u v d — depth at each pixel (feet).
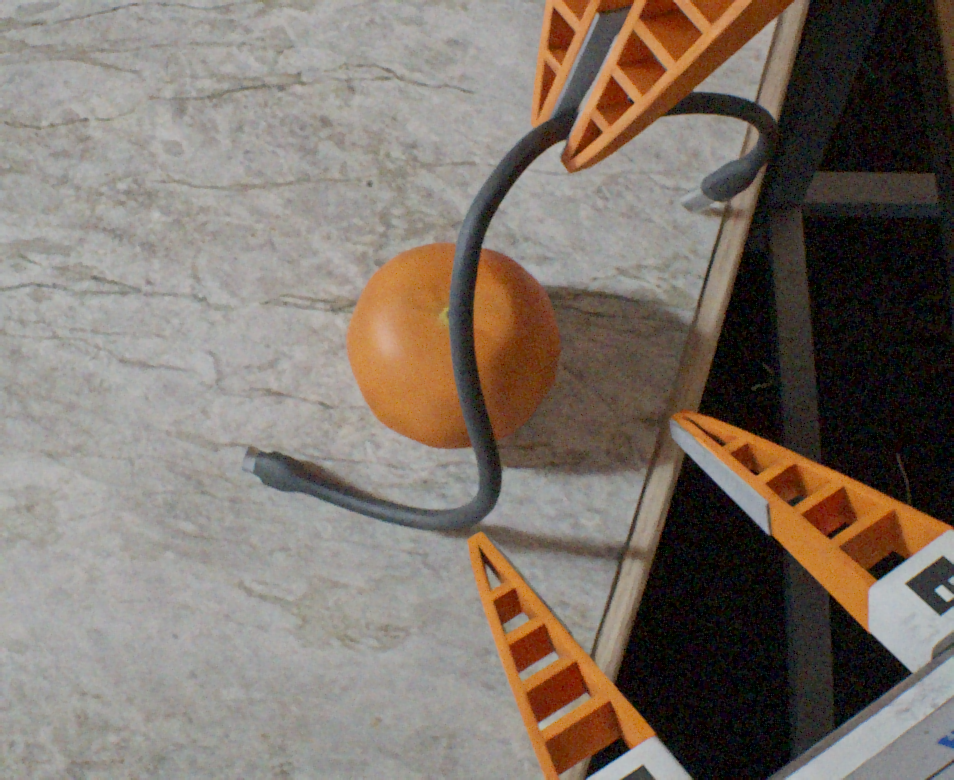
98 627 1.360
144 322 1.458
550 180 1.483
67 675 1.346
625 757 0.937
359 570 1.365
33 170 1.523
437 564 1.363
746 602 4.093
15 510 1.402
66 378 1.443
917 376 4.278
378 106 1.522
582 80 1.066
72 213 1.503
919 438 4.216
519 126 1.505
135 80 1.551
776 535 1.106
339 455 1.402
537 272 1.451
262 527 1.383
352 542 1.374
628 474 1.380
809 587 3.652
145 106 1.539
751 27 0.913
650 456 1.385
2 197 1.515
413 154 1.501
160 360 1.444
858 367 4.297
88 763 1.318
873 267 4.397
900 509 1.038
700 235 1.455
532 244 1.461
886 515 1.042
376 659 1.337
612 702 0.979
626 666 4.055
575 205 1.473
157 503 1.396
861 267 4.399
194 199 1.499
